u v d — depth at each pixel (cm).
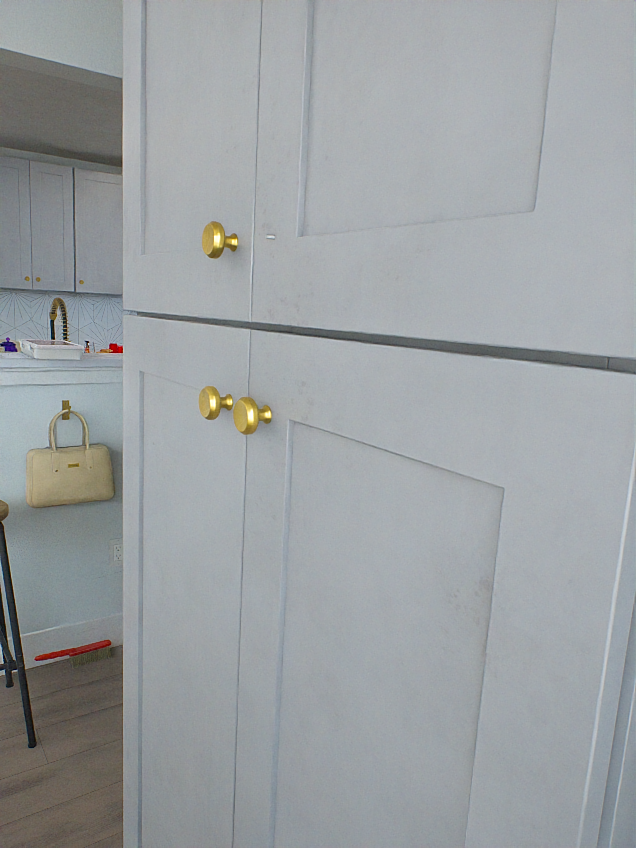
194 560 74.4
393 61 41.9
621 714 32.8
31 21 203.6
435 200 39.5
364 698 48.5
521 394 34.2
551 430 32.8
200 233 68.0
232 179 60.0
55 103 355.8
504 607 36.0
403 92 41.3
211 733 71.5
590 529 31.3
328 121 48.1
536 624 34.3
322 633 52.8
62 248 474.5
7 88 334.1
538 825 34.9
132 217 83.5
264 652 60.0
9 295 488.7
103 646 246.9
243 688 64.1
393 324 42.4
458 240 37.3
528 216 33.2
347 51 45.8
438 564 41.1
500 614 36.3
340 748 51.5
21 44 203.2
